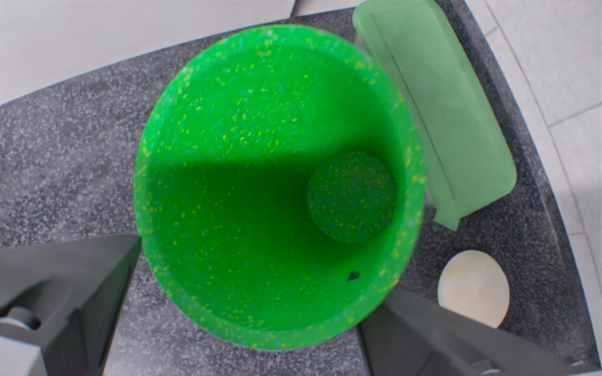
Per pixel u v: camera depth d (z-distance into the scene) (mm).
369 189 180
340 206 185
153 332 275
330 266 146
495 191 290
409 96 286
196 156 124
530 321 347
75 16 380
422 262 342
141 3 417
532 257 324
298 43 92
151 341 274
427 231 349
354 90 103
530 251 325
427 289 338
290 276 133
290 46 94
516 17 271
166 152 112
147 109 306
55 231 269
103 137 293
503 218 348
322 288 119
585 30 218
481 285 312
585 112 244
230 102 120
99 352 67
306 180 190
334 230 186
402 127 80
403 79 286
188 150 120
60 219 272
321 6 588
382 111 91
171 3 443
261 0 518
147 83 310
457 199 278
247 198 150
